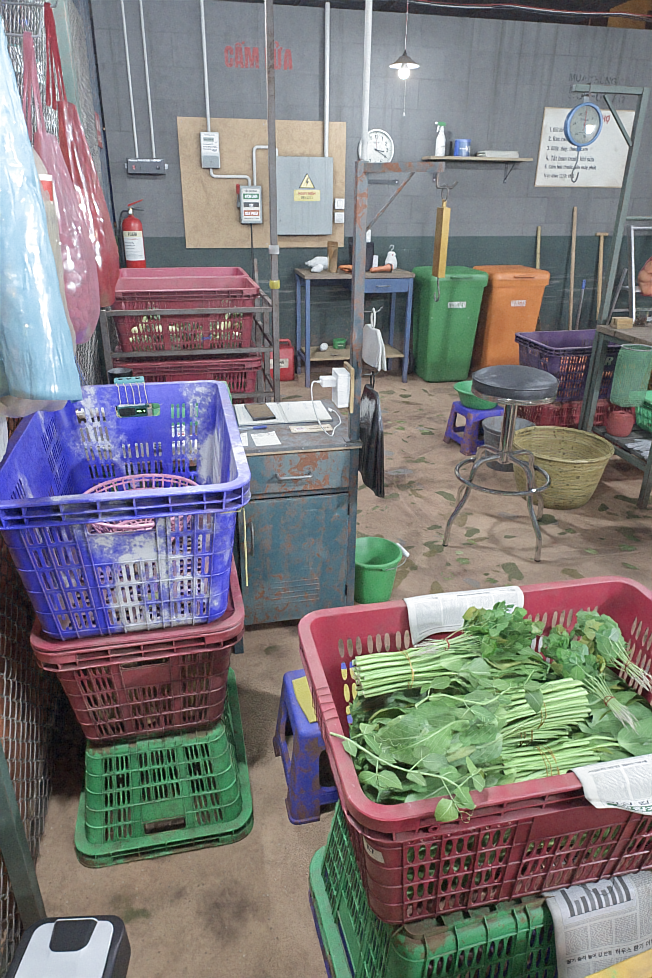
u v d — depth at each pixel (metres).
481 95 4.998
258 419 2.107
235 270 3.837
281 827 1.600
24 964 0.992
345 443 1.949
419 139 5.033
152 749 1.460
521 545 2.894
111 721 1.394
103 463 1.739
